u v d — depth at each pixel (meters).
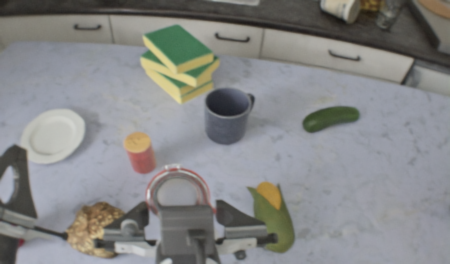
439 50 0.874
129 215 0.324
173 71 0.648
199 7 0.915
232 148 0.640
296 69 0.819
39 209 0.515
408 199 0.573
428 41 0.916
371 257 0.492
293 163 0.624
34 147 0.596
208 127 0.605
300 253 0.500
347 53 0.940
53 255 0.460
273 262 0.488
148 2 0.932
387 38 0.885
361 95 0.771
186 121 0.680
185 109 0.703
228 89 0.612
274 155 0.634
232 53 1.021
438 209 0.556
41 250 0.462
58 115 0.651
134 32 1.000
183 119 0.683
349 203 0.567
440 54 0.869
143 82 0.754
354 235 0.523
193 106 0.710
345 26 0.902
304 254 0.499
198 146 0.639
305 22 0.893
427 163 0.636
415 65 0.935
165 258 0.228
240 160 0.622
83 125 0.633
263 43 0.969
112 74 0.770
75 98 0.709
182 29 0.713
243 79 0.779
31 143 0.600
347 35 0.875
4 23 1.004
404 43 0.879
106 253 0.455
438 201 0.569
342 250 0.503
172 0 0.943
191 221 0.202
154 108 0.700
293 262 0.489
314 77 0.803
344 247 0.507
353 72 1.005
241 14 0.897
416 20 1.017
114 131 0.651
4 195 0.522
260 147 0.646
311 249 0.505
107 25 0.985
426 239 0.511
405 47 0.865
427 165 0.633
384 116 0.727
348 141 0.668
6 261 0.232
